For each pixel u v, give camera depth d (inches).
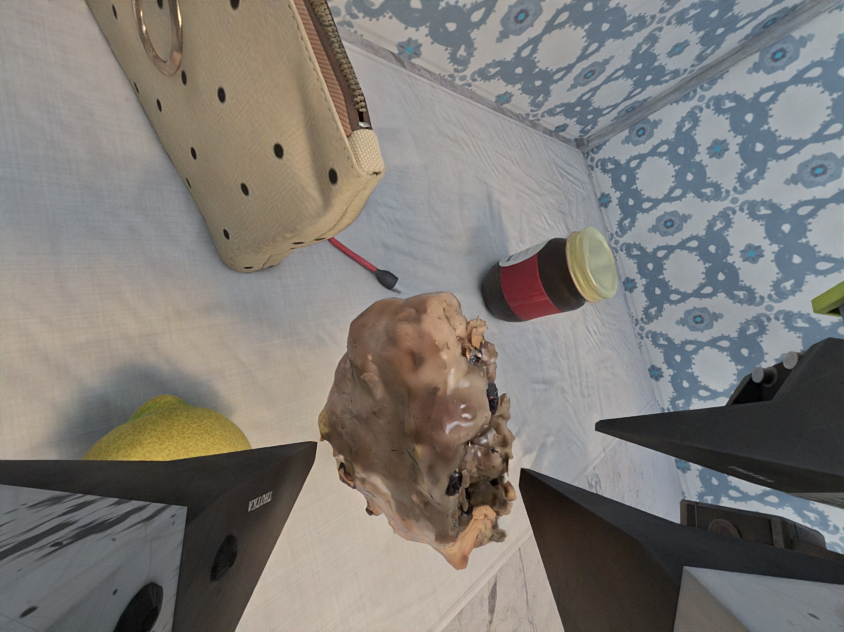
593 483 18.40
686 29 18.37
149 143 8.41
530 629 13.14
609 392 22.00
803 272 20.50
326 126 4.66
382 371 2.84
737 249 22.57
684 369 25.65
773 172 20.89
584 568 2.51
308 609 8.45
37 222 6.86
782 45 19.95
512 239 18.39
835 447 3.16
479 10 14.34
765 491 23.11
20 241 6.65
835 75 18.67
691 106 23.36
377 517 10.12
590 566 2.44
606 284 12.48
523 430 15.46
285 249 7.16
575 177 26.29
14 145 6.88
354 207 5.53
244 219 6.68
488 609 12.06
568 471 17.06
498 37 15.93
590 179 28.46
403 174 14.01
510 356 16.03
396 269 12.67
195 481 2.03
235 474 2.27
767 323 21.96
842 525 20.67
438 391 2.57
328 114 4.58
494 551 12.78
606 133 26.83
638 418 3.93
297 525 8.70
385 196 13.10
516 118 21.96
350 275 11.33
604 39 17.66
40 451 6.24
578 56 18.42
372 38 14.42
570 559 2.71
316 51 4.42
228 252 7.66
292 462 3.13
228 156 5.97
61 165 7.28
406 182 14.02
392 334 2.61
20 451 6.09
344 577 9.16
